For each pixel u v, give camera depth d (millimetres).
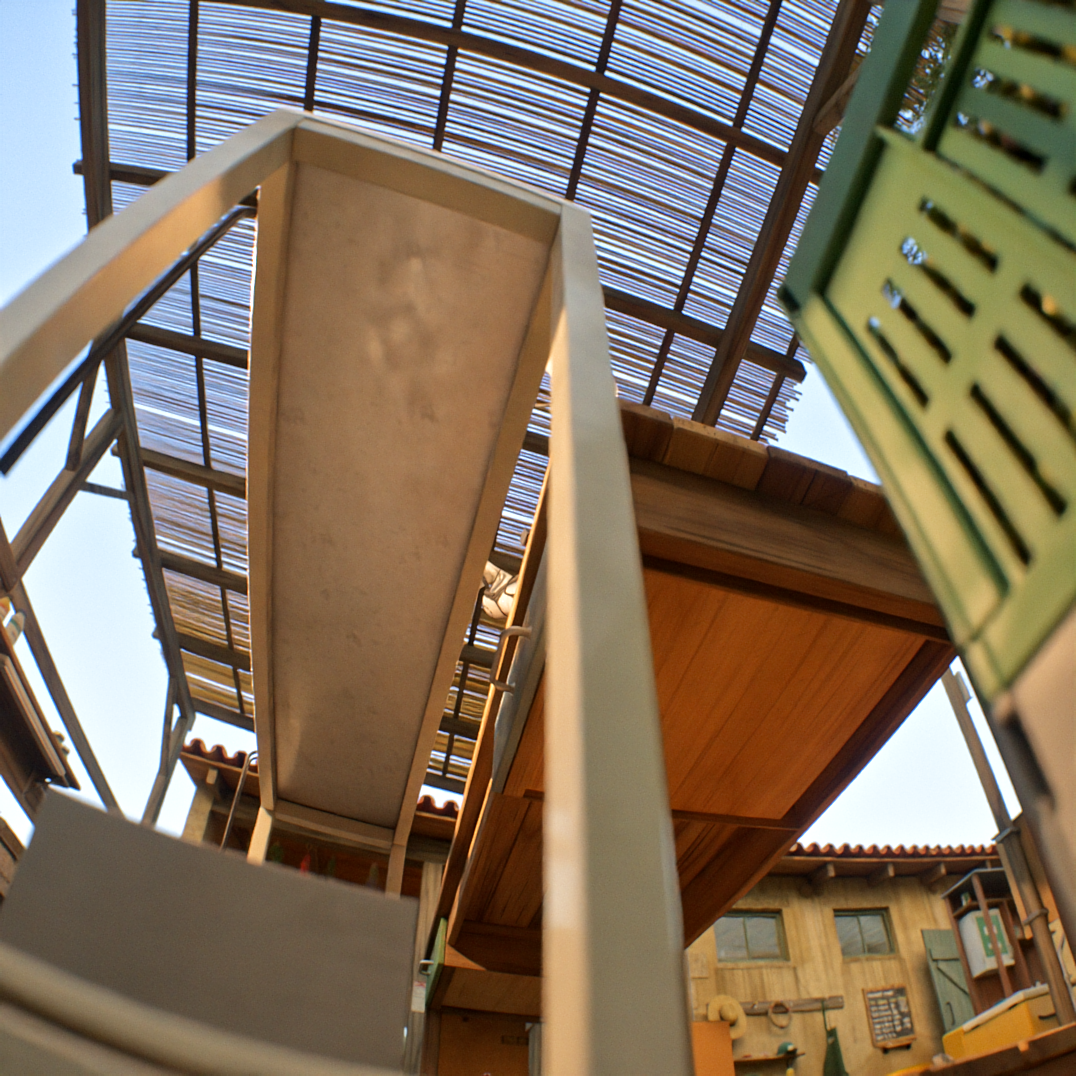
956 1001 5337
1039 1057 365
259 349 660
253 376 679
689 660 828
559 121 2138
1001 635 185
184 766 5074
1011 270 205
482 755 1153
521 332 691
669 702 880
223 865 284
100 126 1956
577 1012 156
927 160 251
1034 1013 2213
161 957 243
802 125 1914
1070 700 153
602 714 222
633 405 754
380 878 6982
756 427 2776
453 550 874
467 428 762
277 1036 243
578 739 212
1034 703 166
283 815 1279
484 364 713
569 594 262
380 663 1016
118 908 247
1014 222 196
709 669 839
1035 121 191
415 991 4658
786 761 982
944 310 245
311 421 753
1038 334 190
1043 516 181
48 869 241
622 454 337
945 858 6333
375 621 958
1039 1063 371
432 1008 1856
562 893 191
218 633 3893
